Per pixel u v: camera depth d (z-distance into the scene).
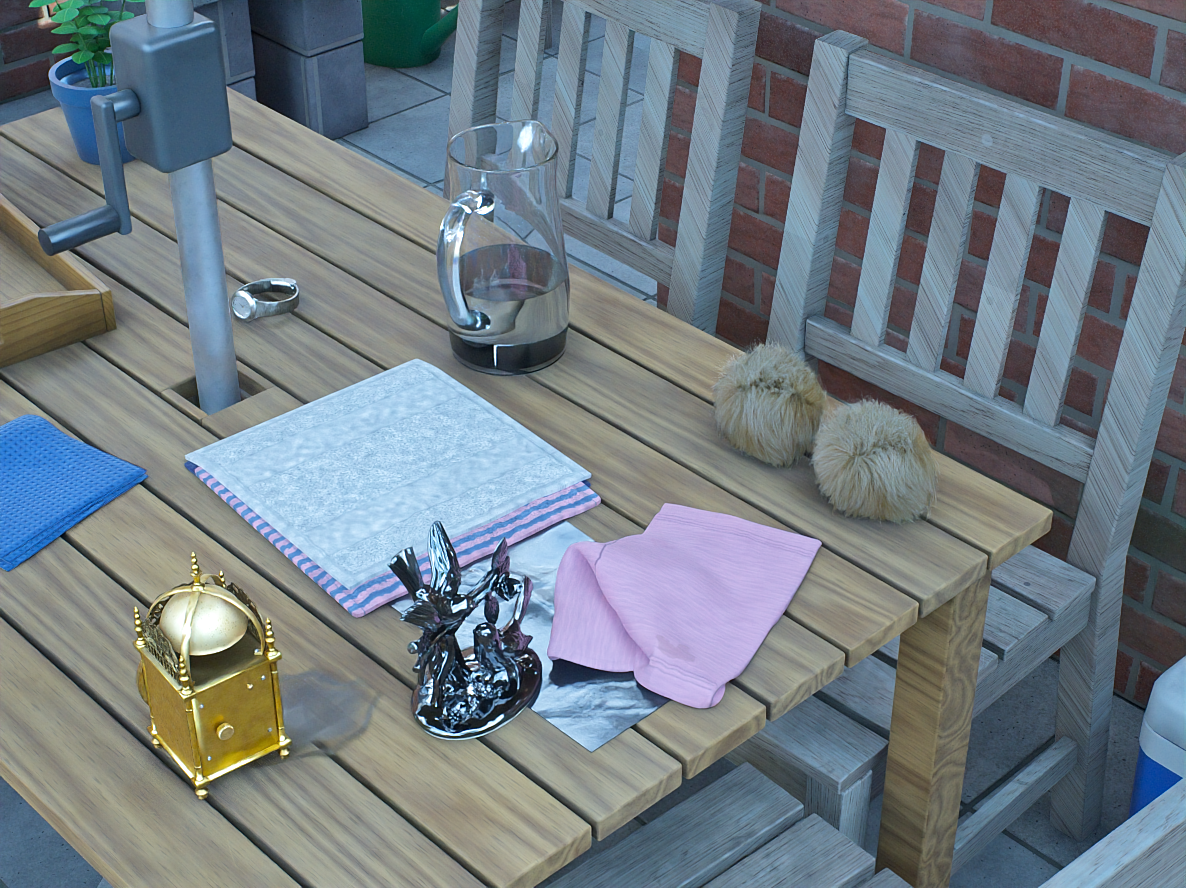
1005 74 2.341
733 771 1.852
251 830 1.375
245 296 1.931
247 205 2.150
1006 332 2.118
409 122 4.058
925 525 1.666
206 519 1.674
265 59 3.965
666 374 1.865
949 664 1.739
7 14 4.061
